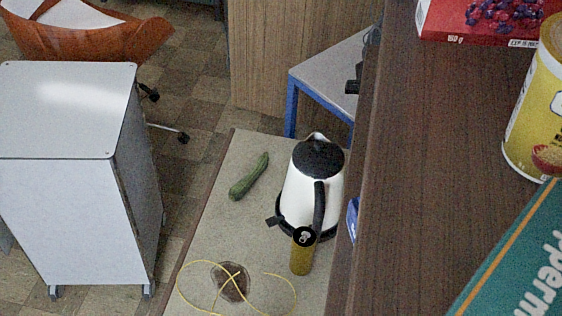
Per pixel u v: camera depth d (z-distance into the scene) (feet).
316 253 3.777
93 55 6.047
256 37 7.870
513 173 1.249
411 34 1.651
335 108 5.081
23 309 6.421
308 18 7.306
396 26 1.680
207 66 9.989
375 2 6.777
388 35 1.642
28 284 6.658
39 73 5.202
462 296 0.738
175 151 8.393
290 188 3.606
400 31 1.661
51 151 4.472
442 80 1.492
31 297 6.536
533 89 1.104
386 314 0.982
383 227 1.122
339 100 5.076
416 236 1.109
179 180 7.971
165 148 8.430
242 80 8.639
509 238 0.811
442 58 1.567
